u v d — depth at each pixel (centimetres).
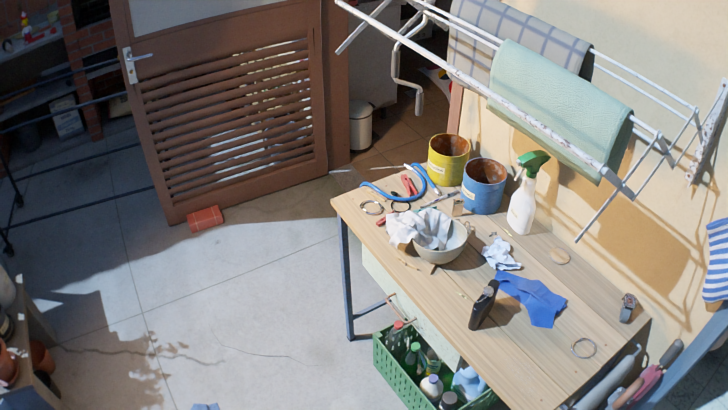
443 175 151.4
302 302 208.2
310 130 258.0
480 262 129.0
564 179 129.8
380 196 148.1
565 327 111.5
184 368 172.2
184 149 220.2
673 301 106.4
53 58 285.0
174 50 189.9
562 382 98.6
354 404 169.1
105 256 215.2
